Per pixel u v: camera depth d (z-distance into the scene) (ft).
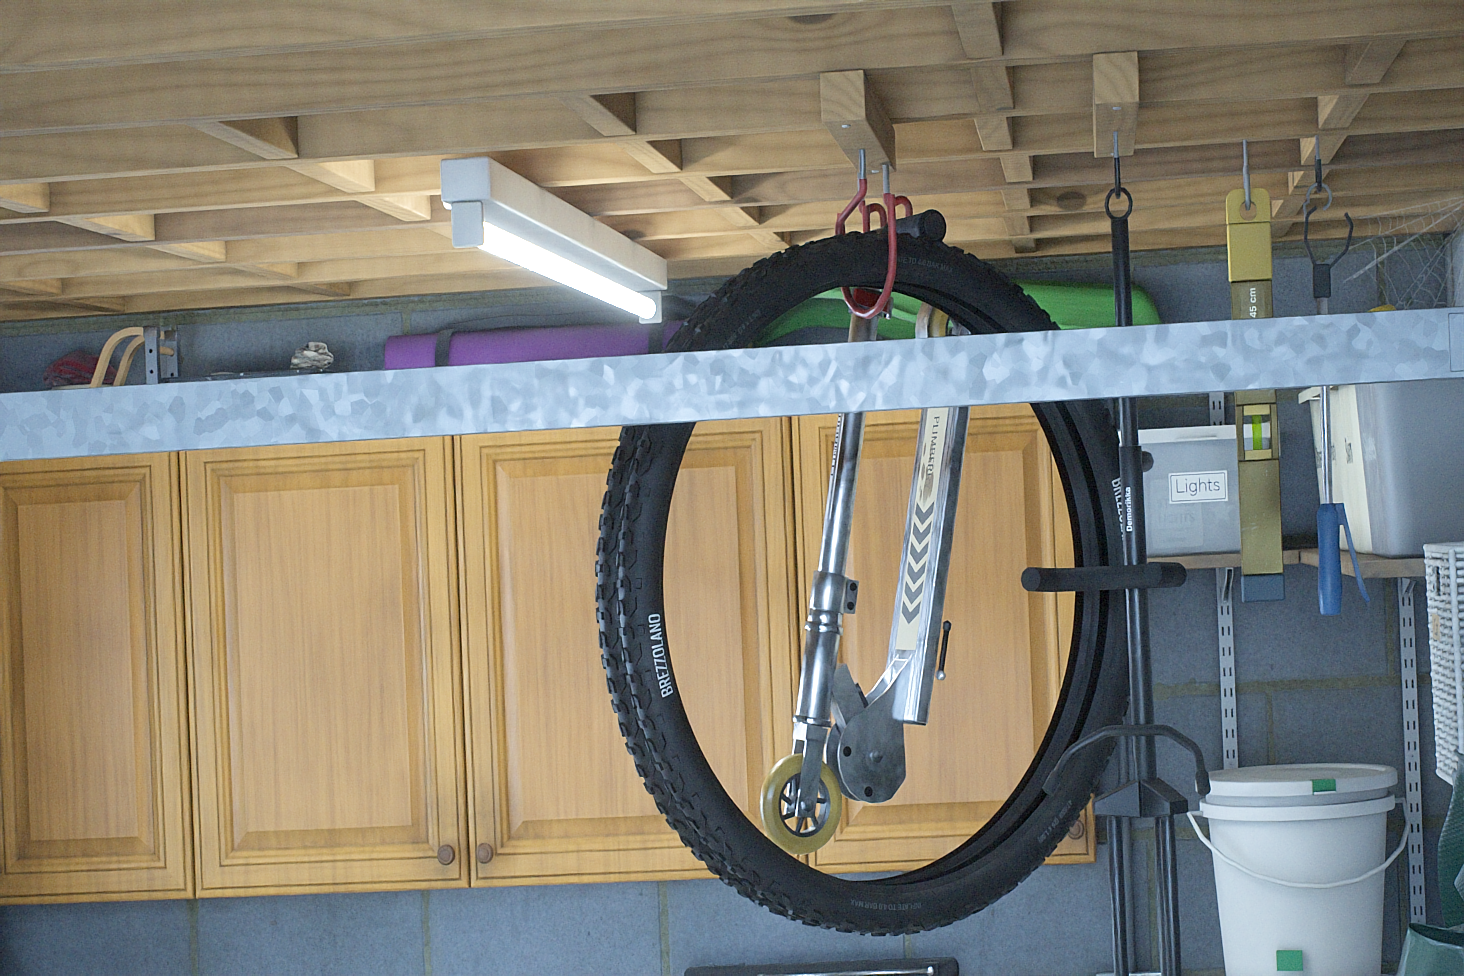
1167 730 10.667
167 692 17.849
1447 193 16.381
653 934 18.587
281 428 9.546
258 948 18.861
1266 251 12.637
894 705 11.470
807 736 11.345
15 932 19.035
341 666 17.742
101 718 17.902
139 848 17.900
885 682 11.591
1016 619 17.308
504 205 12.184
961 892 10.849
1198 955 18.221
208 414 9.572
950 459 11.472
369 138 11.681
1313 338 9.192
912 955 18.411
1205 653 18.220
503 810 17.642
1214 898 18.211
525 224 12.922
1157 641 18.252
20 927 19.032
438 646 17.670
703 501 17.508
